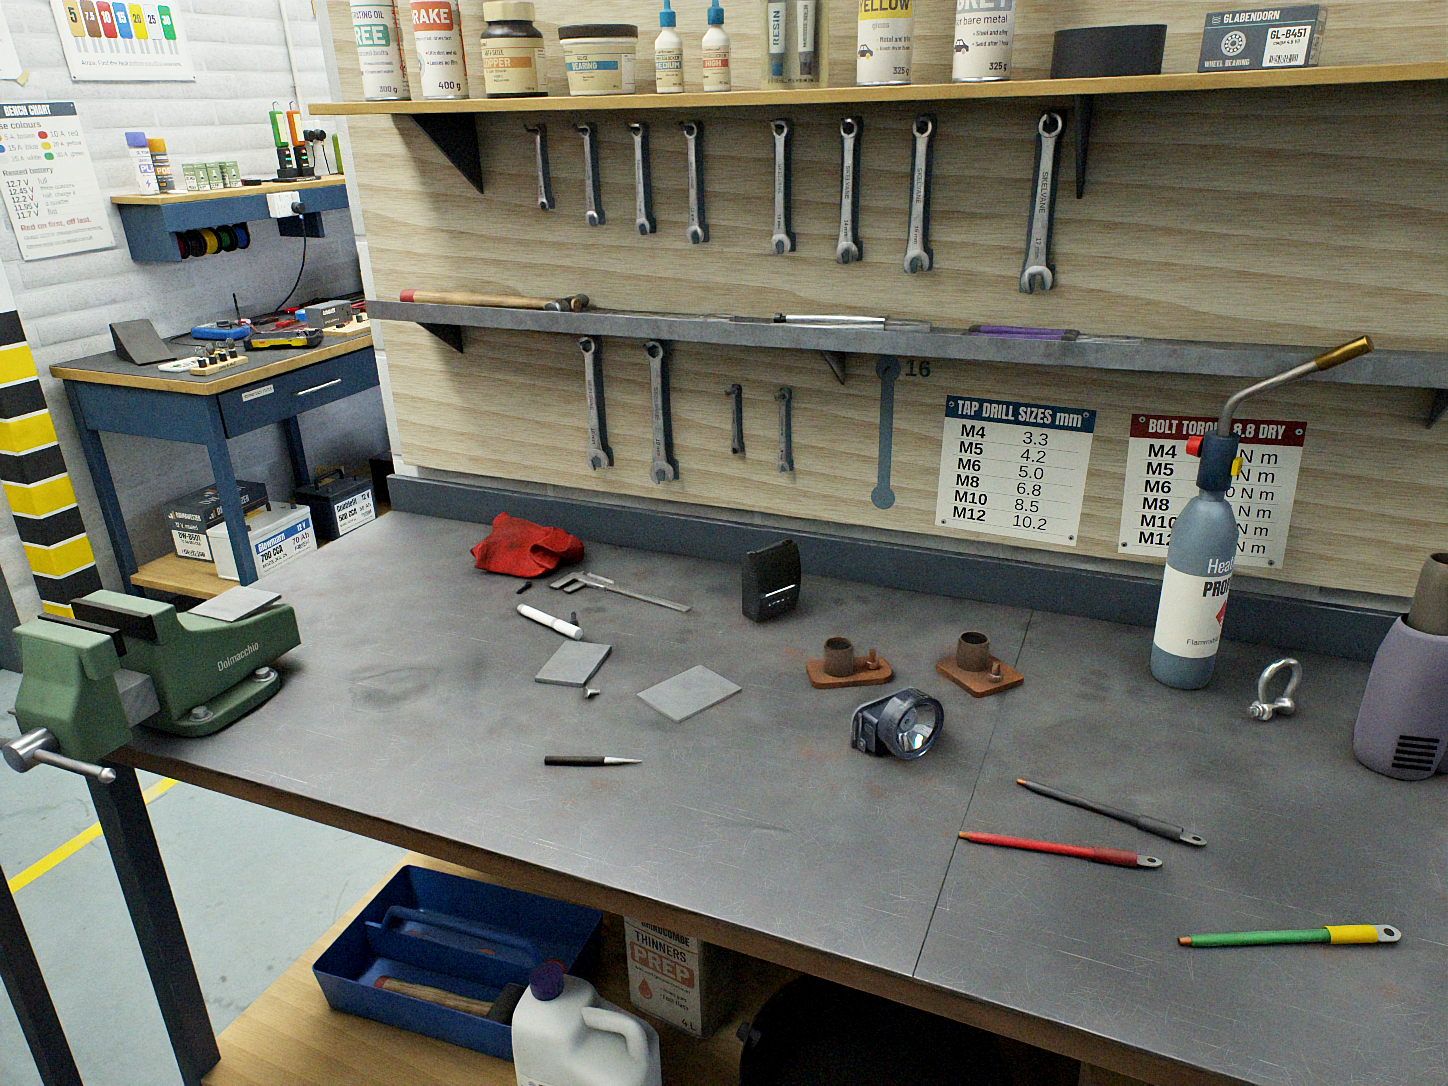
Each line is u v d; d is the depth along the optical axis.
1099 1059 0.862
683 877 1.028
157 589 3.673
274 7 3.799
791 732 1.254
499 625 1.533
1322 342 1.247
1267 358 1.162
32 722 1.183
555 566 1.697
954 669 1.360
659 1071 1.505
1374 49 1.125
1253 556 1.371
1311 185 1.192
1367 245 1.193
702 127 1.449
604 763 1.200
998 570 1.528
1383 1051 0.829
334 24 1.624
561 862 1.053
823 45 1.269
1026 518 1.475
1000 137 1.301
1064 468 1.426
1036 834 1.072
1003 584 1.533
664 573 1.684
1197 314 1.288
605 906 1.041
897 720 1.158
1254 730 1.233
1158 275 1.289
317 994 1.802
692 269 1.537
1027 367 1.395
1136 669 1.367
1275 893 0.988
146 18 3.355
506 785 1.174
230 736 1.285
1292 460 1.308
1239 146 1.205
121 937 2.216
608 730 1.270
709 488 1.671
